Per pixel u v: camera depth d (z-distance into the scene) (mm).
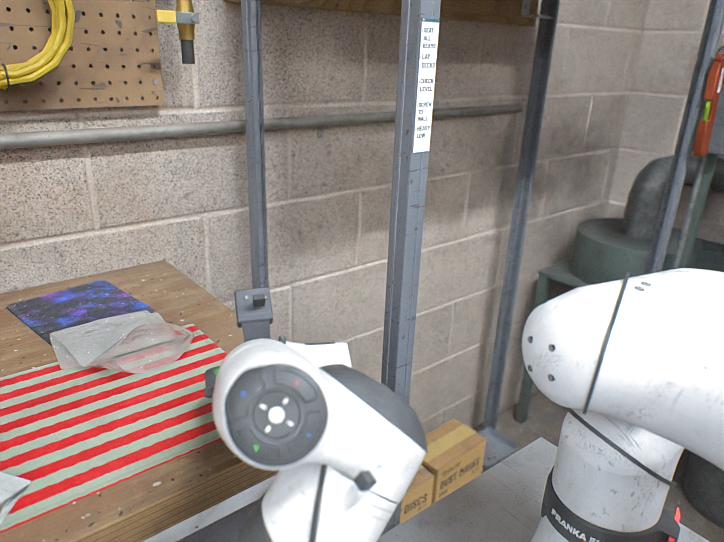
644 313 464
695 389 428
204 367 733
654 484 538
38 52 846
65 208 959
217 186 1127
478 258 1773
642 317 461
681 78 1920
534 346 491
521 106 1626
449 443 1670
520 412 2105
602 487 549
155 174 1040
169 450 583
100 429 610
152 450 582
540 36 1505
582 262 1819
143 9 920
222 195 1140
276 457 373
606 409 473
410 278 807
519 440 2022
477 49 1481
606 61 1895
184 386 692
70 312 864
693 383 429
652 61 1979
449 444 1666
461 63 1459
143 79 953
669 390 438
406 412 444
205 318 865
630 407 459
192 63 941
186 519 548
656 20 1942
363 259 1451
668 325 452
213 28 1025
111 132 940
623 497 543
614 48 1902
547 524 623
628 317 463
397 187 763
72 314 858
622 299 480
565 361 465
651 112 2018
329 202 1322
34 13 828
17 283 948
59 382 691
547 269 1917
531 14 1517
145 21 927
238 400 379
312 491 418
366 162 1357
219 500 567
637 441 539
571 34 1724
